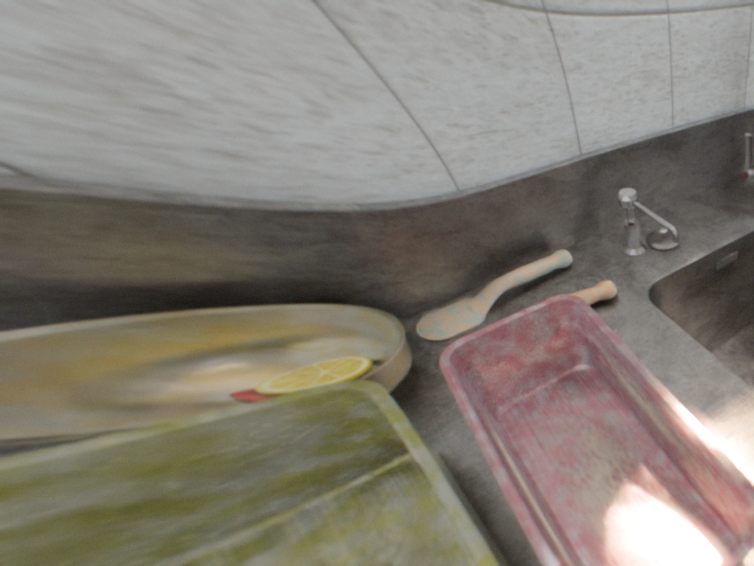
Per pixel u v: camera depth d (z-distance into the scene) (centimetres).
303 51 46.5
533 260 69.8
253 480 39.5
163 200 46.9
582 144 65.6
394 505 42.3
